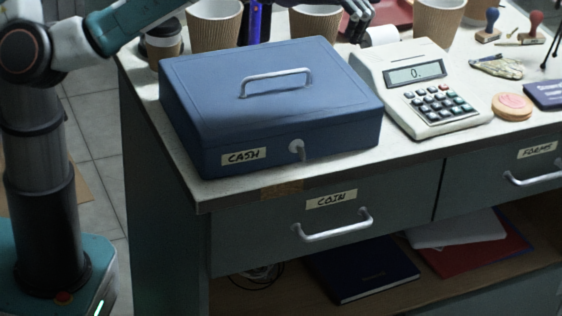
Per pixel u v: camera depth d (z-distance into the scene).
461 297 1.746
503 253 1.831
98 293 2.084
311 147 1.357
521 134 1.497
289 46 1.495
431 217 1.548
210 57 1.449
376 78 1.499
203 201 1.285
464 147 1.454
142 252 1.819
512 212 1.968
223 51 1.467
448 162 1.469
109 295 2.182
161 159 1.483
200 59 1.442
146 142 1.566
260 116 1.319
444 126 1.444
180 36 1.502
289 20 1.582
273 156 1.337
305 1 1.195
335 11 1.606
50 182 1.874
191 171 1.333
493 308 1.810
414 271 1.769
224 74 1.409
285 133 1.321
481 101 1.505
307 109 1.343
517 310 1.858
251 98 1.357
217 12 1.590
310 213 1.403
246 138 1.295
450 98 1.502
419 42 1.590
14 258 2.135
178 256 1.516
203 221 1.345
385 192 1.447
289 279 1.755
